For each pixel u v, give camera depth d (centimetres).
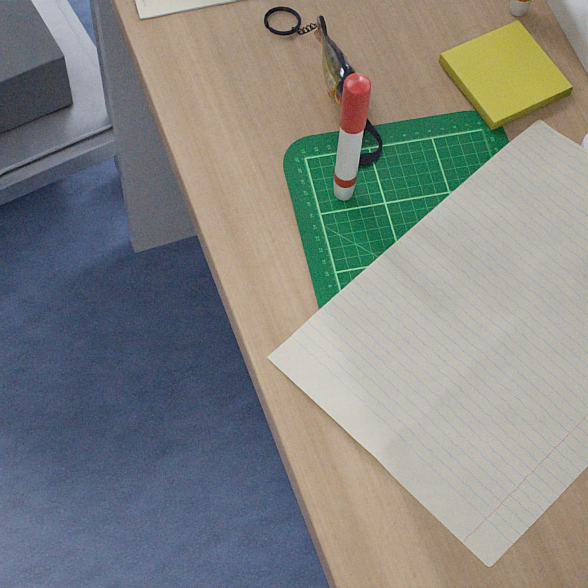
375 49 100.5
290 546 159.3
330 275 90.8
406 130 96.8
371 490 84.0
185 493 161.7
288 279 90.8
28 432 164.4
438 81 99.3
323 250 91.7
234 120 96.7
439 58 99.5
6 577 155.8
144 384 168.2
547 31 102.1
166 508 160.7
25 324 171.3
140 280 175.2
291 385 87.1
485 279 91.2
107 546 158.1
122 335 171.3
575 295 91.1
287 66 99.3
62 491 161.0
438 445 85.5
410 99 98.4
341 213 93.2
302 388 86.8
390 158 95.6
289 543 159.5
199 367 169.7
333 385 86.9
